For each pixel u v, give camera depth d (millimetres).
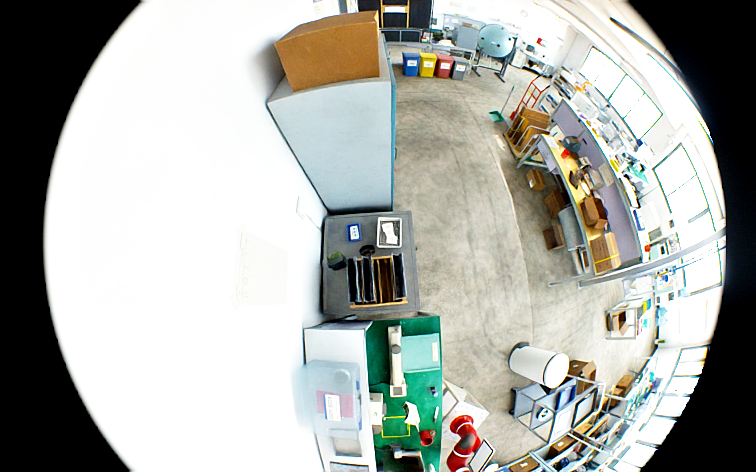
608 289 1829
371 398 950
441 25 3330
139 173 126
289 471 308
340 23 312
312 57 381
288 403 510
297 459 390
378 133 700
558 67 3682
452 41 2825
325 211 1283
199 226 295
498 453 1248
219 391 247
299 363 684
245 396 324
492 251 2136
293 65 390
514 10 2195
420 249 2169
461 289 2017
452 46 2812
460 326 1893
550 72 3862
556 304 1875
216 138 314
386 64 527
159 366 126
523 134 2251
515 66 4127
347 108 572
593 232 1339
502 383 1634
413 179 2456
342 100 536
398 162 2550
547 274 2009
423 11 2018
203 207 305
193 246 276
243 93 367
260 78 423
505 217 2268
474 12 2819
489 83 3433
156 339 142
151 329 138
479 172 2489
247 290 454
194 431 121
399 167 2522
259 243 537
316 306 995
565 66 3350
